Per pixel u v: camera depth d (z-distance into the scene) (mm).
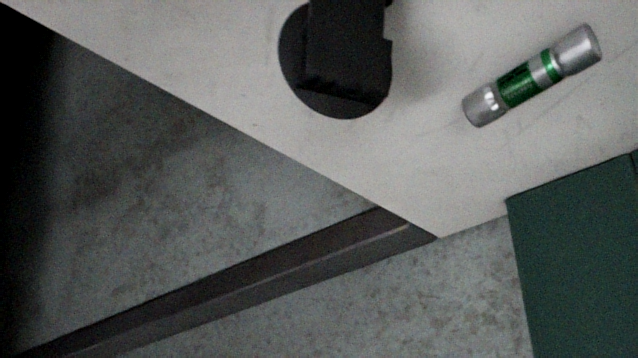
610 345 238
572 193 263
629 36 183
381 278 346
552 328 253
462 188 269
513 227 274
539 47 181
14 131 681
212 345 411
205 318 403
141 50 156
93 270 517
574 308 250
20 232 610
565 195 264
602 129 236
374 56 137
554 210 265
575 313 249
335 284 364
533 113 217
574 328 248
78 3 139
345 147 219
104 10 142
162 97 526
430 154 234
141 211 499
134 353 456
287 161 416
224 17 150
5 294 595
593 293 247
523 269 266
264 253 405
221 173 453
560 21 171
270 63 169
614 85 207
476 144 232
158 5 143
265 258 353
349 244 320
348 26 133
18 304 575
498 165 252
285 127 201
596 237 252
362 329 345
